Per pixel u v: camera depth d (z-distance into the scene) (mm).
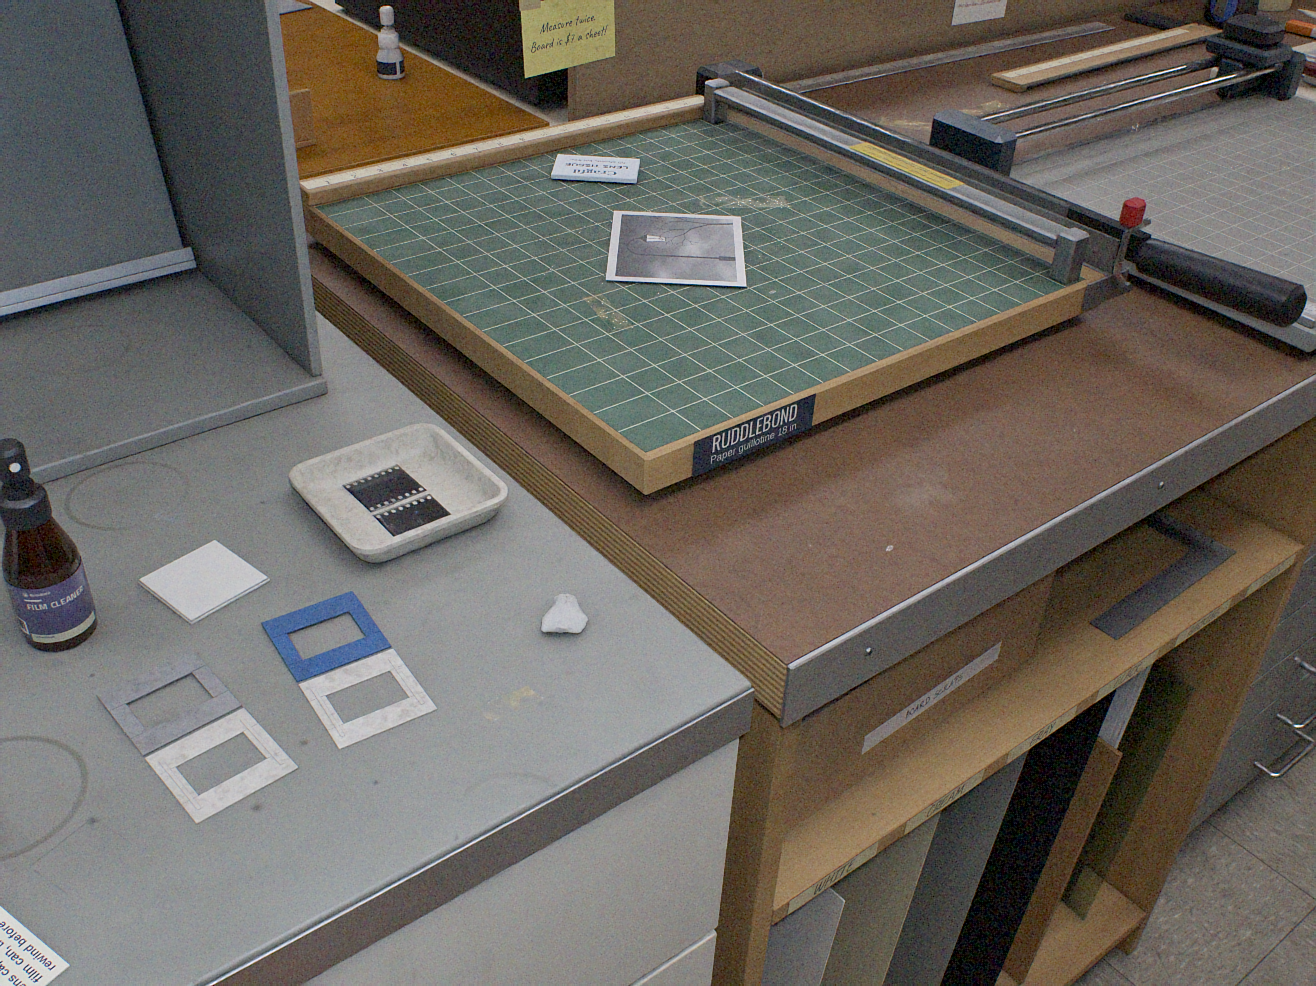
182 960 498
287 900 524
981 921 1320
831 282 932
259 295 874
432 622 669
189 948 503
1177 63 1598
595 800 601
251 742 594
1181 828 1429
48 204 901
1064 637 1067
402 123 1285
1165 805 1437
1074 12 1739
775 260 959
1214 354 955
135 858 537
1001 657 1003
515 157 1105
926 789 923
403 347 907
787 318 882
